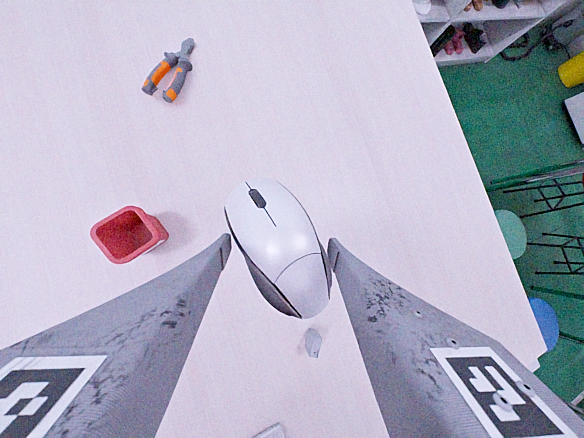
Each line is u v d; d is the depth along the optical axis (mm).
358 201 492
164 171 399
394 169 530
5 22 371
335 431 407
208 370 370
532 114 1991
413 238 514
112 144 385
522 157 1868
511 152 1842
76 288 342
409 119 565
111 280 355
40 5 388
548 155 1961
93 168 372
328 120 503
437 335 51
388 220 504
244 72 468
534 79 2078
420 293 497
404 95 573
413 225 520
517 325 554
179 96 426
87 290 345
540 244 1629
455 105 1756
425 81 600
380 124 539
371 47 569
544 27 2257
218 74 453
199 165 416
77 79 386
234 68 464
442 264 524
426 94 594
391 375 52
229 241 108
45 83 373
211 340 378
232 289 399
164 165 401
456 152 590
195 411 357
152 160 397
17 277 326
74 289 341
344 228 473
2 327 314
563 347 1662
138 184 386
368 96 543
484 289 545
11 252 329
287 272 88
